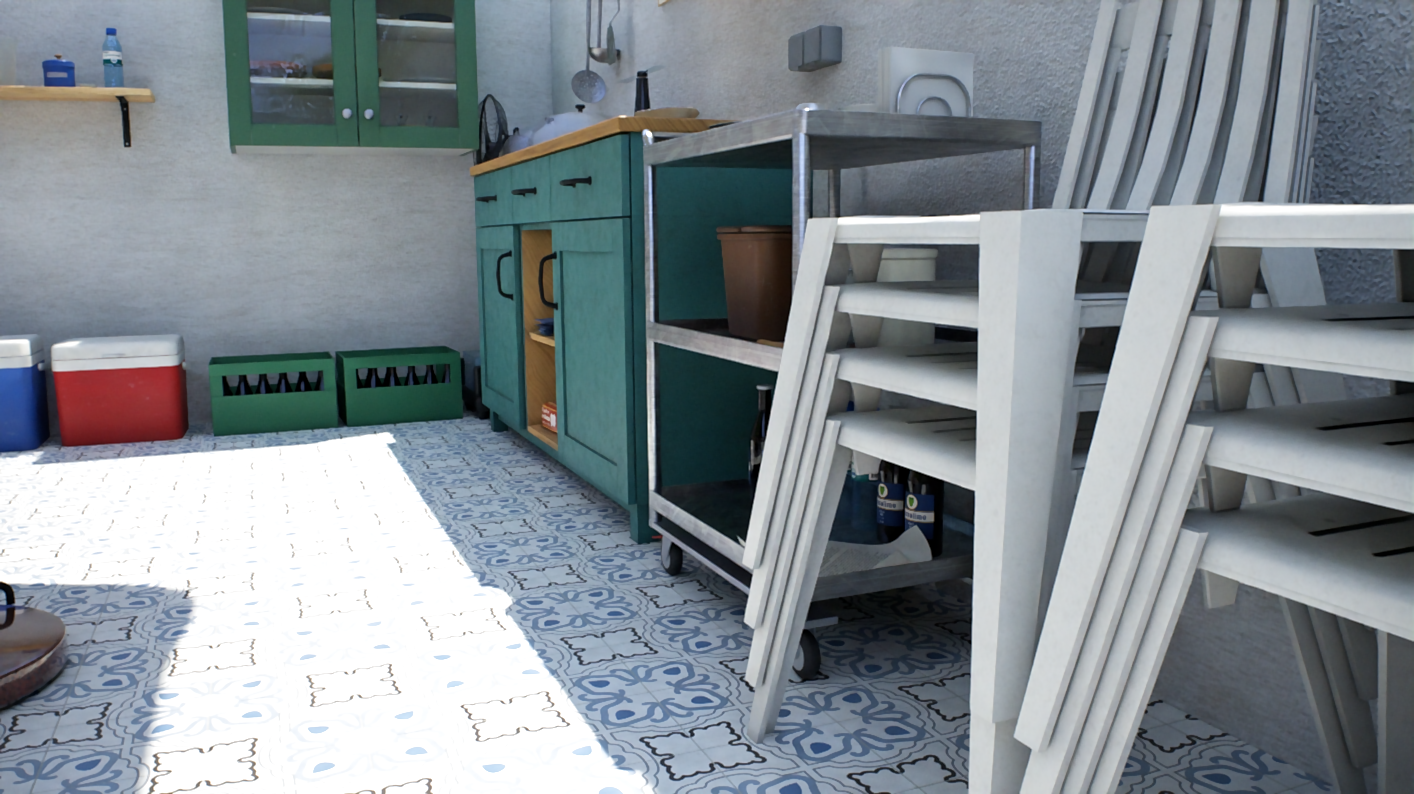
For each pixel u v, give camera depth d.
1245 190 1.181
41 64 3.601
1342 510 0.844
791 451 1.327
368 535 2.425
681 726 1.465
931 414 1.331
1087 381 1.019
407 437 3.640
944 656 1.701
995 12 1.767
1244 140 1.166
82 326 3.762
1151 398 0.791
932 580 1.636
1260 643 1.364
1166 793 1.264
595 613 1.913
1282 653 1.333
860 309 1.228
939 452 1.120
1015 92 1.737
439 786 1.301
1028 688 0.889
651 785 1.304
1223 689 1.423
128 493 2.837
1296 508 0.845
